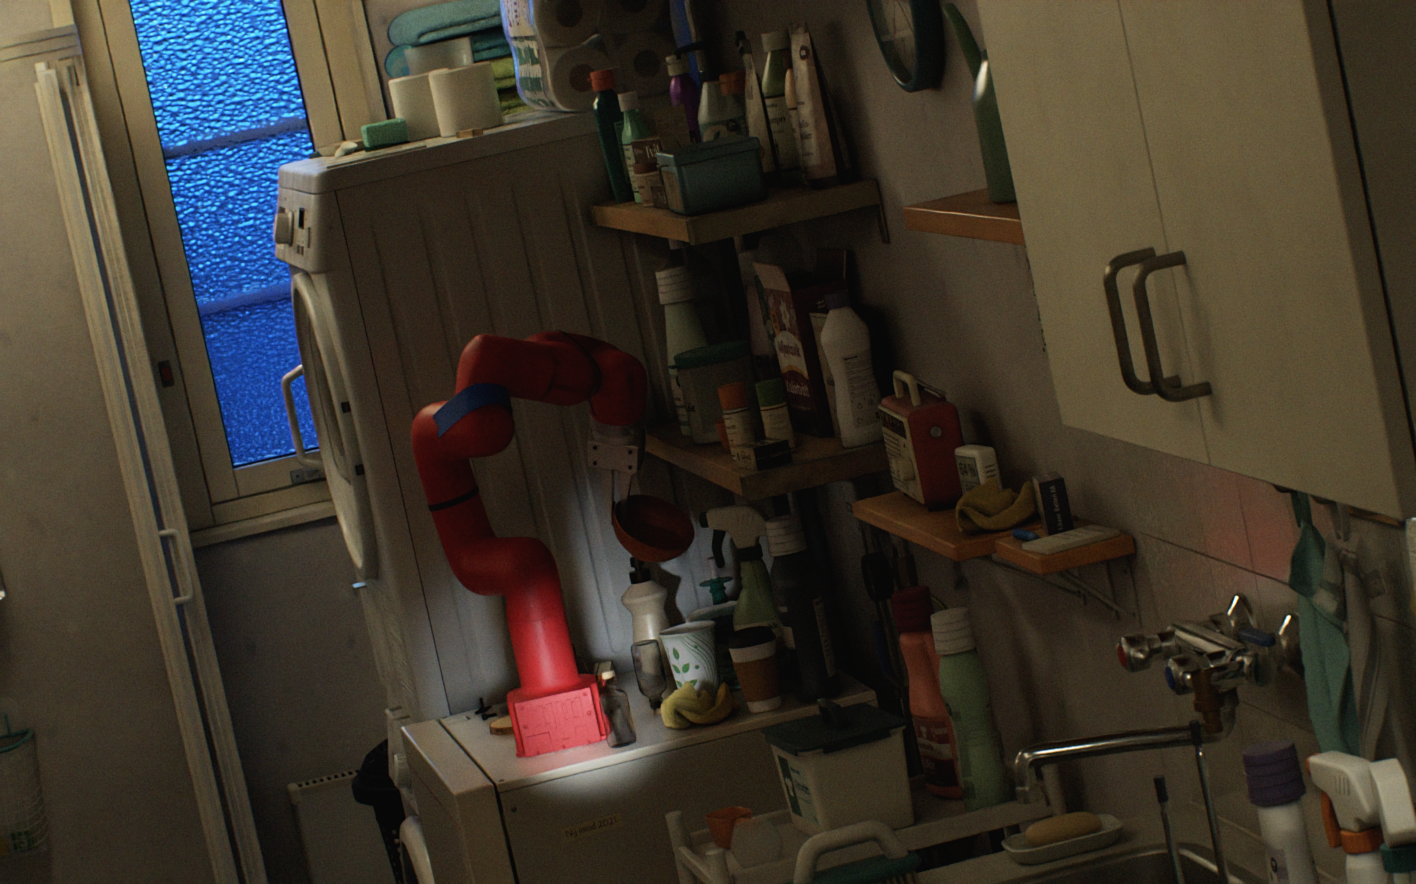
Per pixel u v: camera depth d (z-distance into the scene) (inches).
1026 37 130.12
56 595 302.19
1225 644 159.93
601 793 220.69
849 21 211.26
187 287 306.12
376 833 304.78
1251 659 156.82
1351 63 104.78
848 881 173.51
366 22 303.18
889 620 226.39
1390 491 106.32
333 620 306.19
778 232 240.71
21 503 301.19
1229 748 172.84
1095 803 198.45
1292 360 111.69
